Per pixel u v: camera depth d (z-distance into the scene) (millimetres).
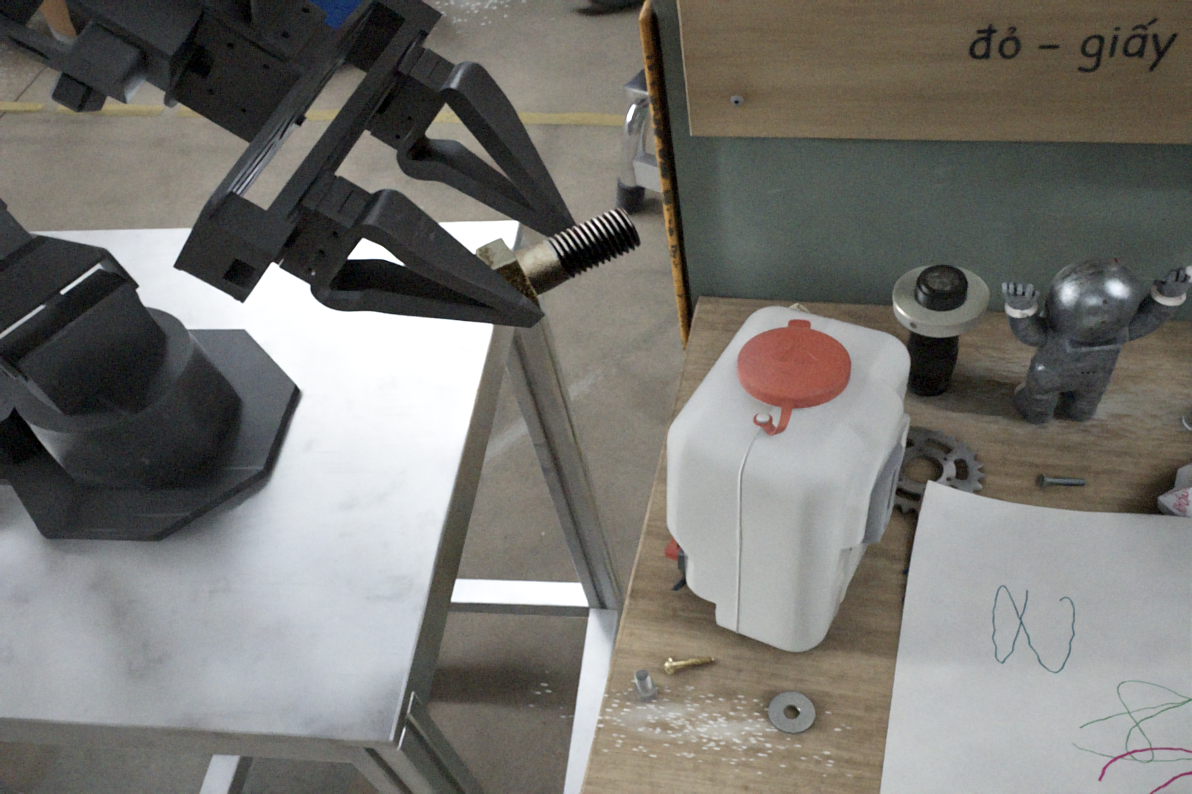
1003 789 586
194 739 713
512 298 401
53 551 795
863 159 712
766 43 636
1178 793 574
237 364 879
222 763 1409
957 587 661
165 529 785
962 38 609
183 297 952
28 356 726
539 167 433
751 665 649
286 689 700
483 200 446
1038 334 657
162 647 732
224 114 387
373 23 431
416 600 728
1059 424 727
